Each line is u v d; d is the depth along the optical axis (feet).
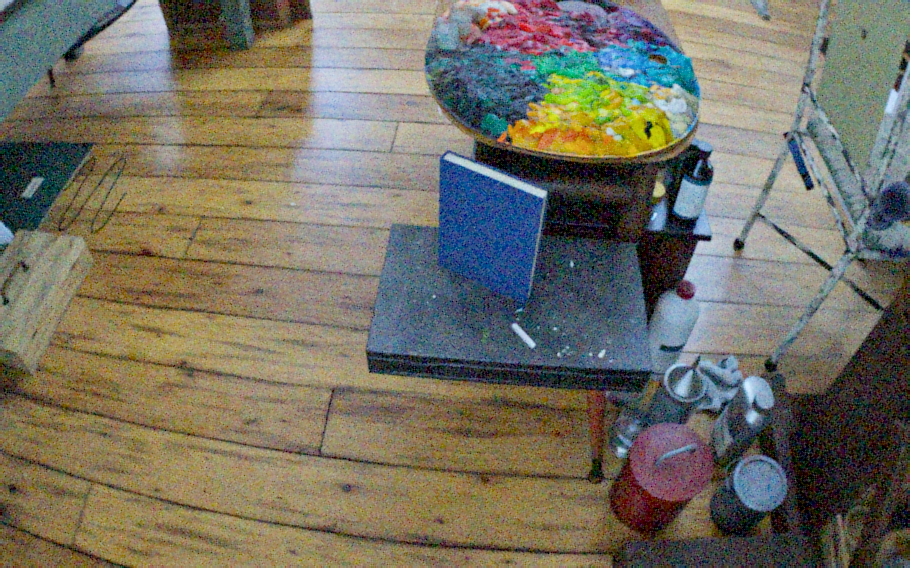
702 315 4.584
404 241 3.384
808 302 4.667
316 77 6.787
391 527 3.494
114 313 4.511
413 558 3.362
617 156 2.877
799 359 4.283
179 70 7.014
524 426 3.969
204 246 5.013
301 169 5.682
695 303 3.766
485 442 3.891
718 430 3.726
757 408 3.301
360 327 4.491
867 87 3.004
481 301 3.114
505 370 2.920
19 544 3.154
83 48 7.518
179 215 5.263
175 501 3.520
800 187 5.687
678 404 3.535
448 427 3.963
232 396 4.069
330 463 3.771
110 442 3.761
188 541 3.345
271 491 3.619
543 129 2.919
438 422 3.987
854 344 4.360
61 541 3.226
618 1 4.203
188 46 7.438
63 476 3.547
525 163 4.028
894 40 2.617
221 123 6.204
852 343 4.367
